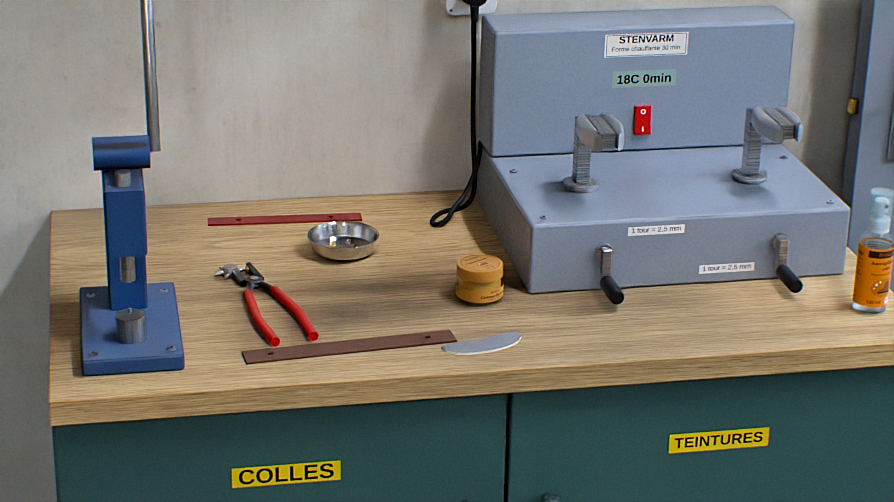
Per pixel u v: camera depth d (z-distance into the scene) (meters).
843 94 2.590
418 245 2.345
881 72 2.418
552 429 2.089
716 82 2.401
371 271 2.266
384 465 2.066
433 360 2.042
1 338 2.492
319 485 2.060
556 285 2.212
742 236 2.234
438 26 2.439
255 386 1.977
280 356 2.038
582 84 2.367
